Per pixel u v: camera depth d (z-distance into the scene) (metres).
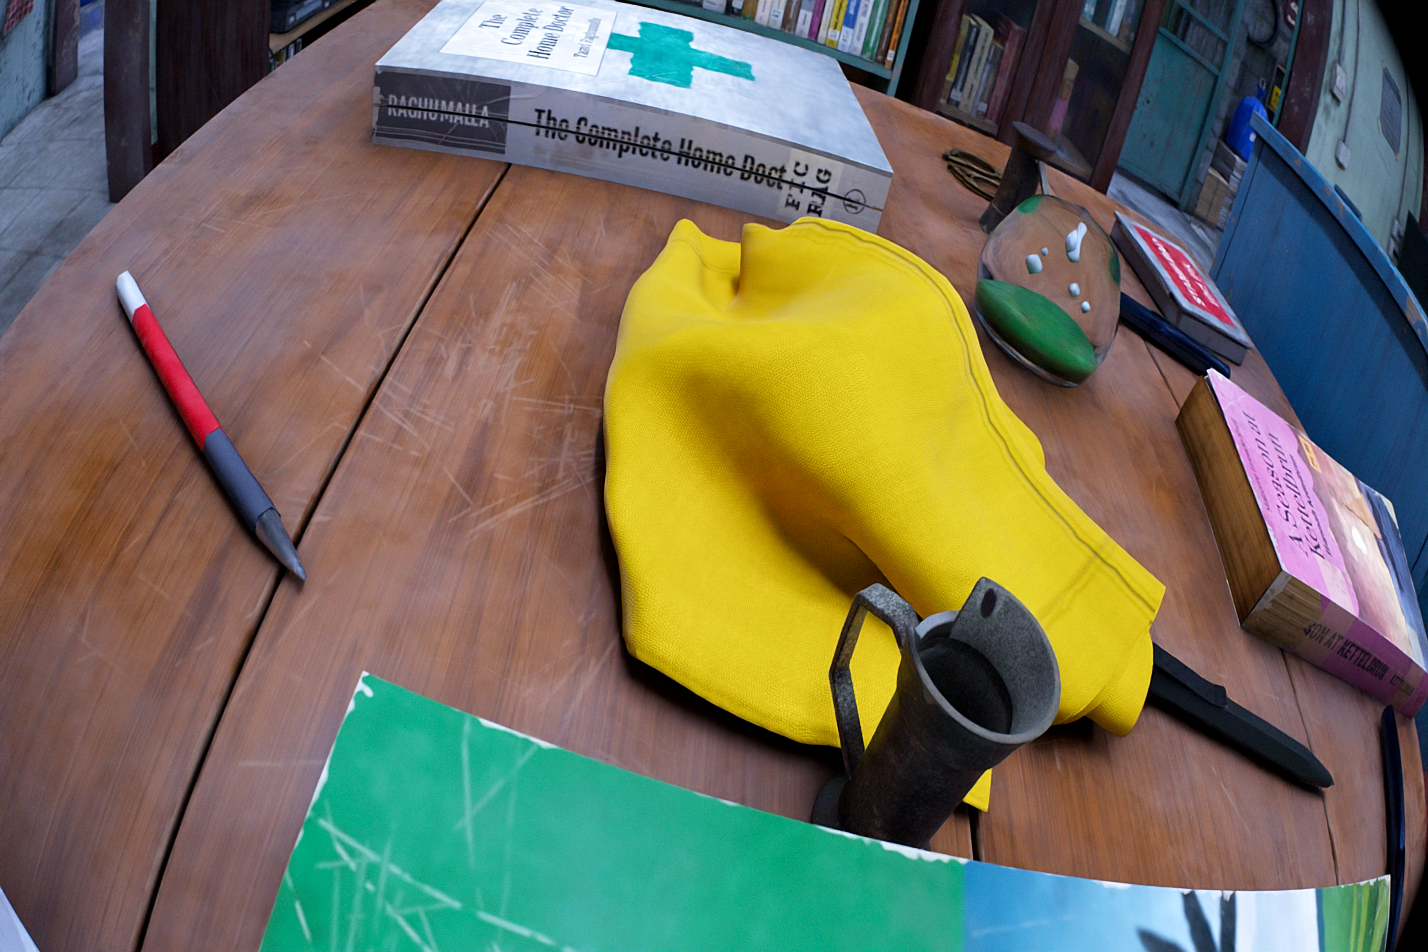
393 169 0.312
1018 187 0.391
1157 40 3.462
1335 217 0.383
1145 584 0.198
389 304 0.248
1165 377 0.361
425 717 0.111
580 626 0.184
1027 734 0.116
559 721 0.166
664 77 0.351
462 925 0.093
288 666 0.157
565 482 0.213
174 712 0.141
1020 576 0.192
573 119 0.323
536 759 0.111
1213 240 3.885
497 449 0.215
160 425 0.191
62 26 1.962
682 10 1.756
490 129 0.325
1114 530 0.257
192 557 0.167
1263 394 0.402
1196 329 0.405
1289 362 0.457
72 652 0.139
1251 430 0.283
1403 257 1.710
